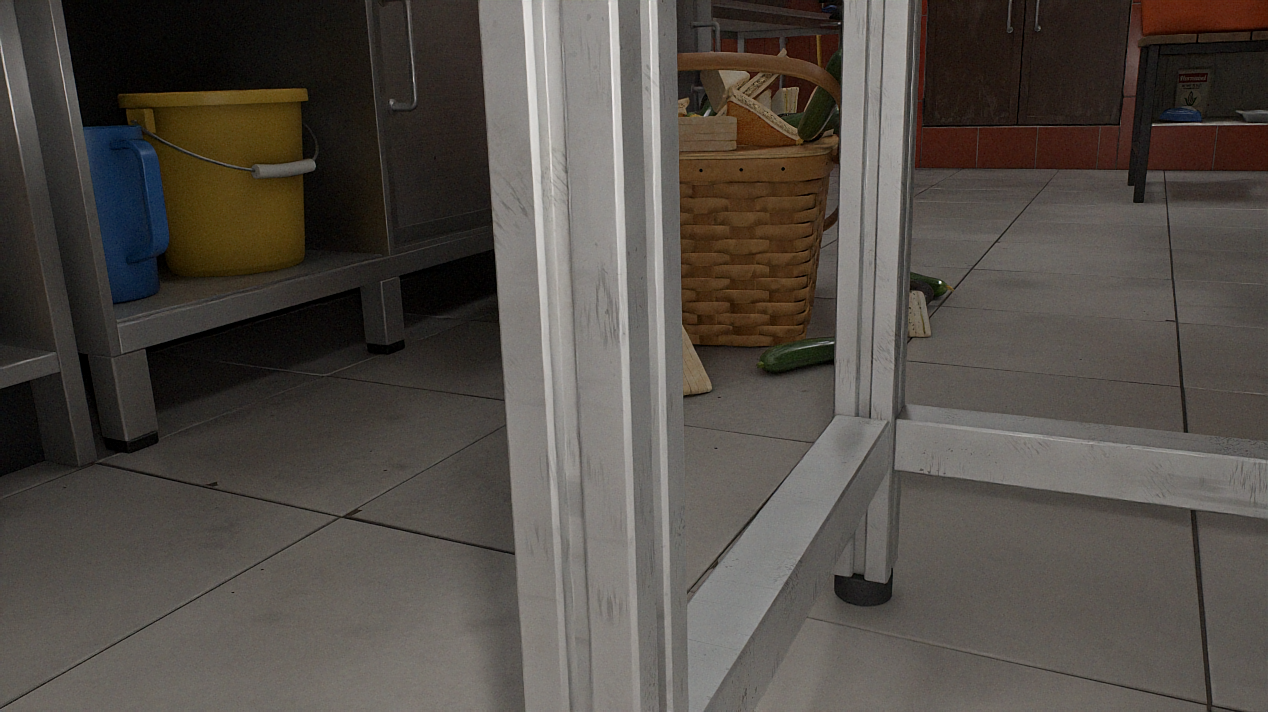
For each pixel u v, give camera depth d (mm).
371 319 1371
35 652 667
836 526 525
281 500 901
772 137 1346
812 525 499
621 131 249
